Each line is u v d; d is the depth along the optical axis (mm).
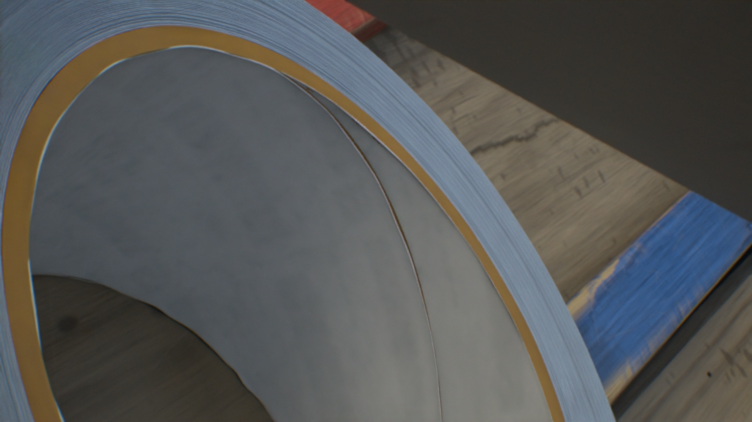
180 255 222
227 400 231
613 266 309
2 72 165
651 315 309
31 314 150
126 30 183
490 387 211
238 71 198
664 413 318
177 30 190
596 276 304
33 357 148
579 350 217
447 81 325
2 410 142
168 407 222
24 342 148
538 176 332
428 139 217
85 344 217
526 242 222
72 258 217
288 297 225
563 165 342
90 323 219
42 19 174
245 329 230
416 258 215
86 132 191
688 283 327
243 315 229
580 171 346
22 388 145
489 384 212
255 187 214
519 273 216
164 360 226
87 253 218
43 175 192
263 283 225
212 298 228
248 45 198
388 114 214
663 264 324
